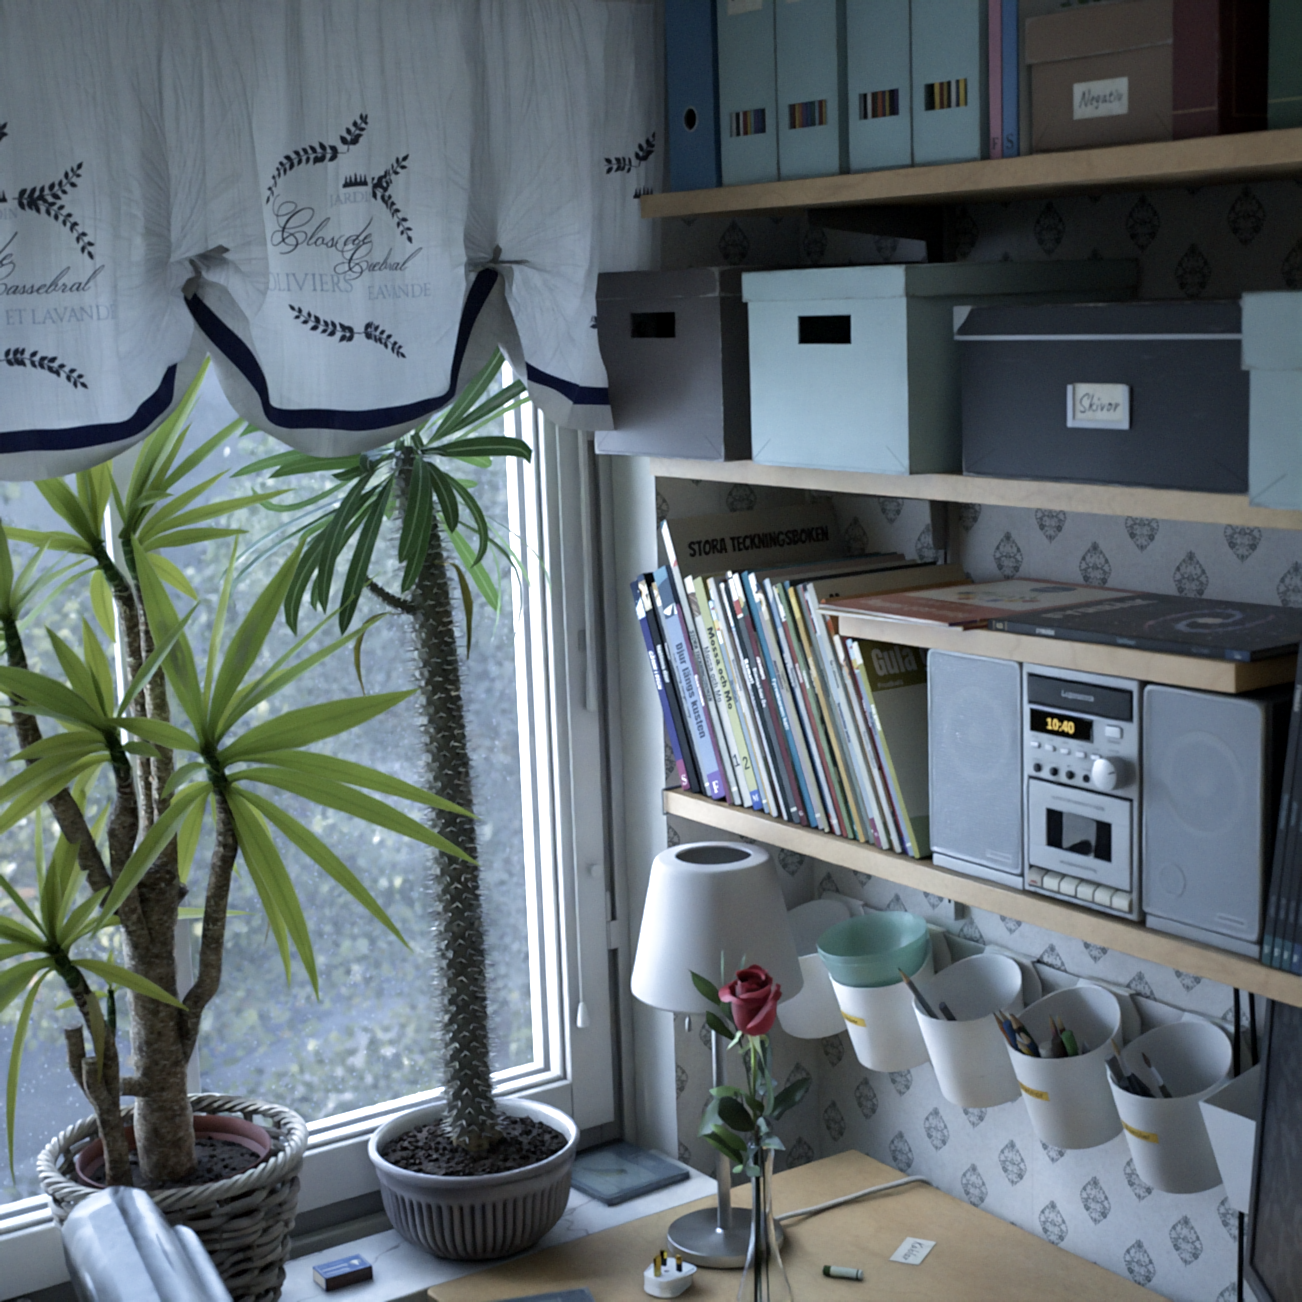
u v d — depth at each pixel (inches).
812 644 87.97
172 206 81.92
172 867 84.61
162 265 79.94
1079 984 91.36
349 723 83.51
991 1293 88.54
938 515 94.45
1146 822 73.41
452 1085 93.73
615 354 93.59
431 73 87.33
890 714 85.06
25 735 79.26
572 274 91.22
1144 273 84.26
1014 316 74.83
